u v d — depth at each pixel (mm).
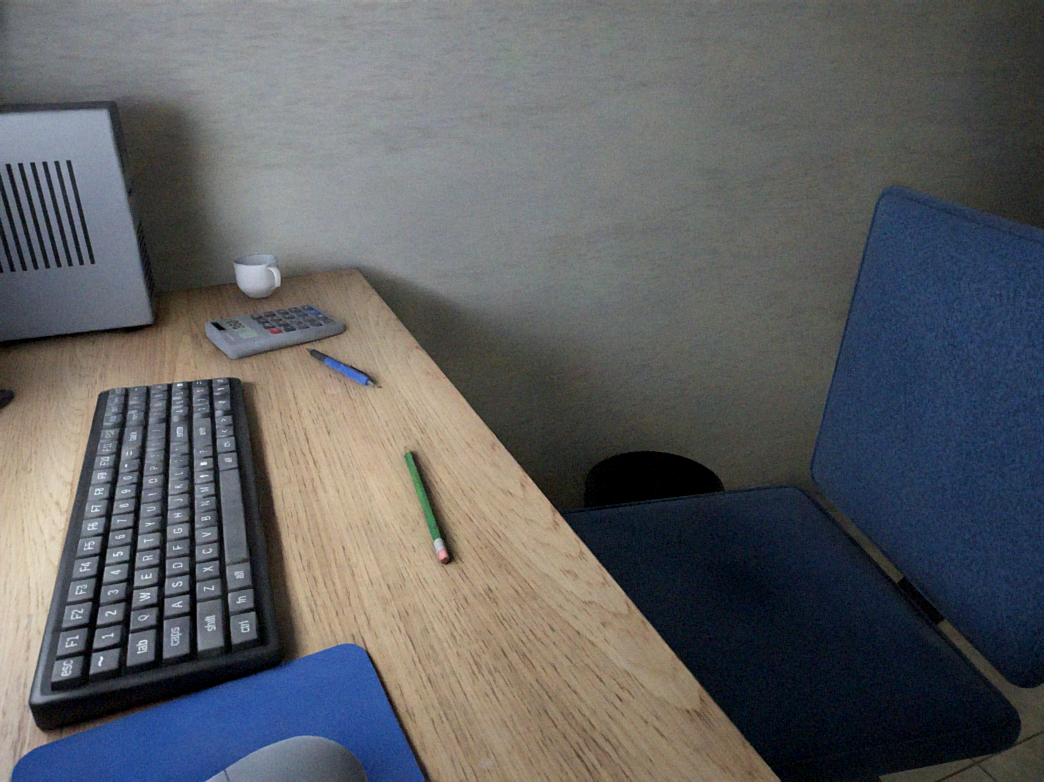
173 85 1114
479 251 1392
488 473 694
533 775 418
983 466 831
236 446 710
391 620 526
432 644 506
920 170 1729
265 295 1127
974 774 1257
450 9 1221
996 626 821
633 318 1577
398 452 729
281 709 455
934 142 1714
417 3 1199
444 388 853
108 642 476
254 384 866
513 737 441
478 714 455
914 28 1579
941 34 1611
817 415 1896
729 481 1862
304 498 660
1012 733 786
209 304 1108
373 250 1317
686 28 1387
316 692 466
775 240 1644
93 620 501
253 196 1211
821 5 1476
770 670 829
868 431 1014
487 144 1325
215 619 498
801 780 747
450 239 1363
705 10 1388
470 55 1259
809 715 784
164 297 1137
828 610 916
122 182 934
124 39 1071
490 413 1529
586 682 476
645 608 930
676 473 1606
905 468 943
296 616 531
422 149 1285
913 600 1019
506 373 1509
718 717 452
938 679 832
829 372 1856
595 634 513
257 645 486
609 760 426
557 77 1329
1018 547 786
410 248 1341
